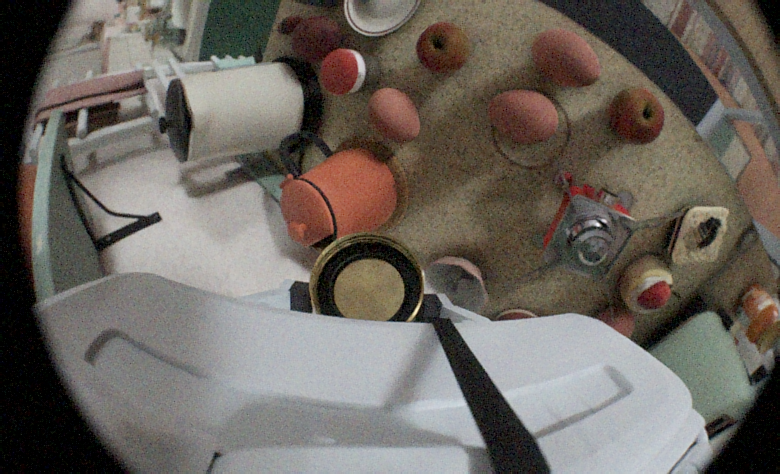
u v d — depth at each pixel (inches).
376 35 11.63
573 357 2.32
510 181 12.01
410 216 15.33
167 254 10.14
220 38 26.83
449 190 13.64
